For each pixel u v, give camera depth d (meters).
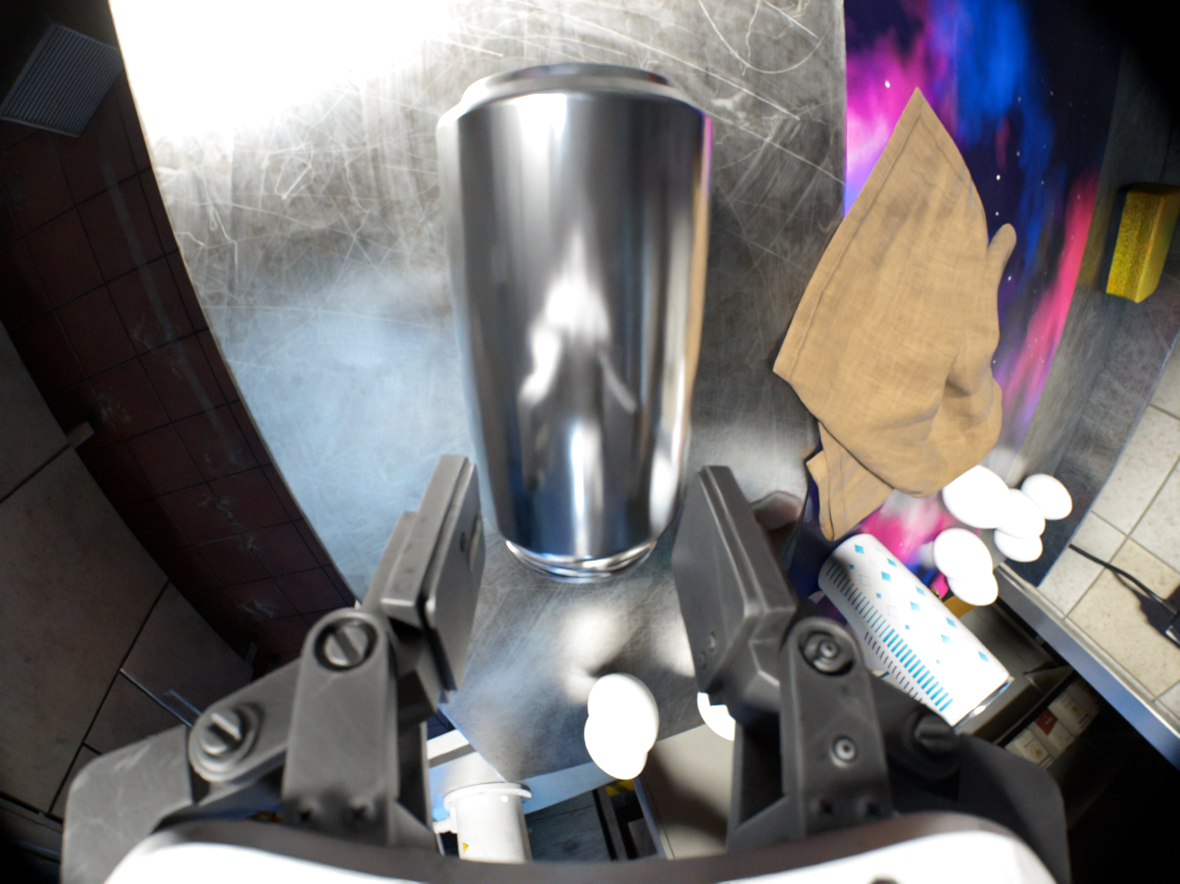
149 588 0.876
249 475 1.038
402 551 0.063
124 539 0.831
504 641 0.228
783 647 0.057
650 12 0.100
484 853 0.406
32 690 0.462
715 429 0.188
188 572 1.130
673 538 0.216
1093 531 0.331
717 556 0.074
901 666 0.196
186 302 0.783
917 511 0.275
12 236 0.546
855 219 0.149
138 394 0.838
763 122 0.125
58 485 0.653
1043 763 0.875
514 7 0.093
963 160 0.144
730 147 0.128
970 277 0.149
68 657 0.568
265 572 1.206
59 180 0.542
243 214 0.103
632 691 0.244
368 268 0.123
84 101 0.466
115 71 0.478
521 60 0.102
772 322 0.167
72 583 0.636
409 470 0.162
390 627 0.060
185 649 0.940
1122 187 0.175
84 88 0.445
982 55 0.117
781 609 0.057
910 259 0.161
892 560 0.236
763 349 0.173
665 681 0.299
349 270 0.121
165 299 0.762
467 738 0.282
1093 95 0.133
